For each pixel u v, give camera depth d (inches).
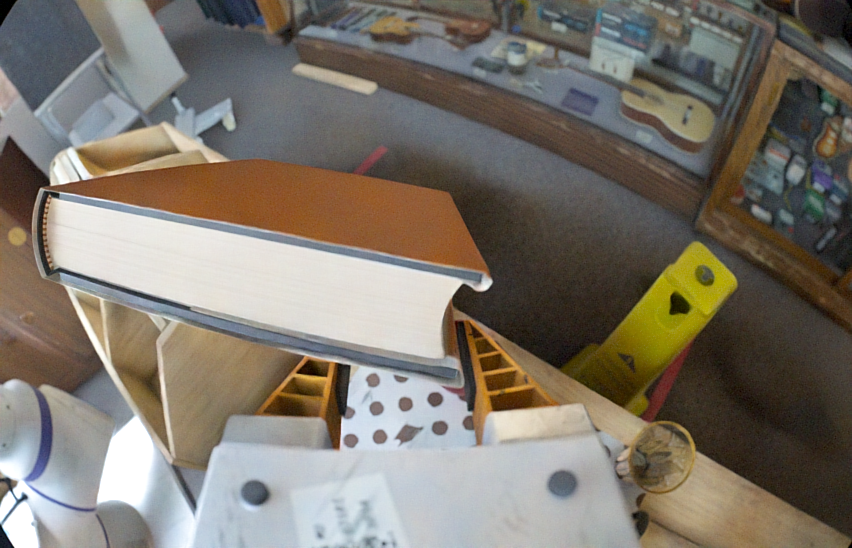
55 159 29.70
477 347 5.57
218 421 24.69
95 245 4.64
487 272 4.62
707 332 55.76
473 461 3.17
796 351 51.13
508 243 67.39
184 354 19.85
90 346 55.85
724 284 22.02
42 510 14.96
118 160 36.92
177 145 42.35
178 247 4.67
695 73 54.43
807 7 28.32
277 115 91.59
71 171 28.36
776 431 46.27
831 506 37.45
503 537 2.58
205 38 125.28
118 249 4.66
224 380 23.59
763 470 44.08
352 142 82.97
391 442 23.55
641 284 61.06
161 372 19.03
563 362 57.30
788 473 42.65
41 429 15.40
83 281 4.63
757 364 51.79
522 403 4.73
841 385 46.25
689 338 23.90
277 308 4.88
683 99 61.54
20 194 37.49
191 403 21.79
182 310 4.74
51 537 14.51
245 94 98.93
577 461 3.11
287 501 2.79
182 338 19.30
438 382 4.96
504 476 3.03
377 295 4.84
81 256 4.68
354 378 25.67
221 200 5.48
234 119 94.06
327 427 4.25
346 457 3.18
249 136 89.48
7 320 40.67
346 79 92.25
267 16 89.27
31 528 13.57
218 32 125.41
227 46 117.01
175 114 101.59
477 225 69.69
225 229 4.48
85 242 4.62
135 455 26.76
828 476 40.08
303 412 4.57
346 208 6.71
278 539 2.50
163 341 18.29
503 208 70.68
